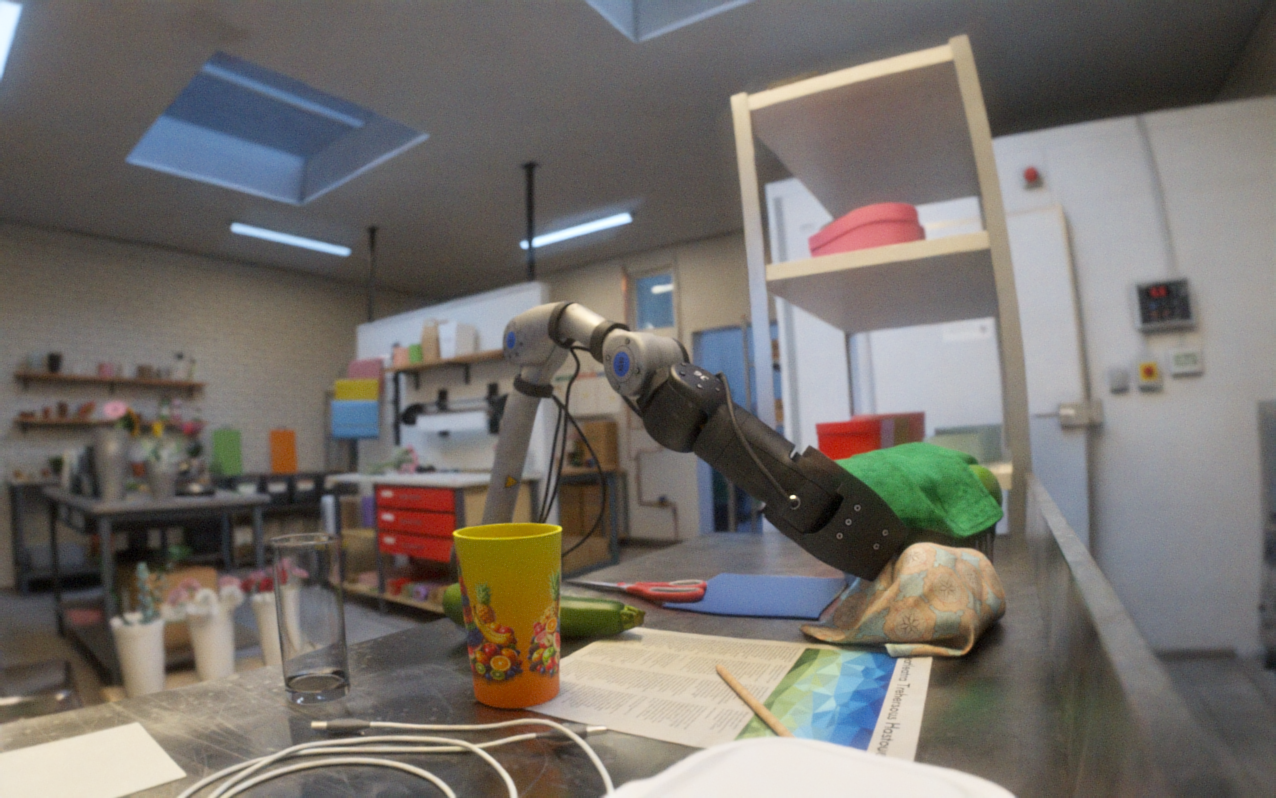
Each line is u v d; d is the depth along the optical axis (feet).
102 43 7.330
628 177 14.801
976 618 1.491
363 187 14.229
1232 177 6.396
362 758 1.066
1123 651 0.605
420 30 8.569
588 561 14.524
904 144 4.580
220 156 12.954
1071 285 7.529
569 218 17.495
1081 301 7.633
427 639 1.892
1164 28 7.651
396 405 15.707
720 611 2.109
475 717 1.308
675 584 2.470
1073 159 7.682
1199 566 6.513
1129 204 7.243
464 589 1.406
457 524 11.073
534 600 1.384
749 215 4.072
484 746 1.143
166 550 11.209
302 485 18.574
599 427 20.220
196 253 17.506
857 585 1.894
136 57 7.875
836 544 1.783
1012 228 8.001
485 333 14.064
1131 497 7.126
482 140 12.436
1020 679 1.247
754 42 9.319
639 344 2.087
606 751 1.141
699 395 1.926
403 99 10.518
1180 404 6.815
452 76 9.947
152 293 16.282
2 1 5.669
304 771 1.010
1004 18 8.148
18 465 12.684
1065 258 7.580
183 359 17.047
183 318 17.107
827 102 3.980
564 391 22.367
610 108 11.441
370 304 16.884
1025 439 3.084
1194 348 6.674
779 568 2.771
